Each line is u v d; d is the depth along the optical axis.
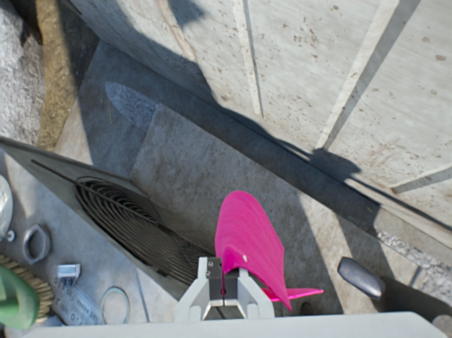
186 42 0.799
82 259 0.480
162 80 1.330
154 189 1.119
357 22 0.363
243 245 0.196
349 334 0.118
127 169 1.317
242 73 0.730
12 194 0.532
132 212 0.706
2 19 1.286
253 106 0.910
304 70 0.539
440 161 0.531
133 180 1.146
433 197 0.691
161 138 1.139
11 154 0.557
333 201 1.086
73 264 0.479
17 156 0.600
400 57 0.371
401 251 1.007
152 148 1.143
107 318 0.456
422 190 0.693
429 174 0.623
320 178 1.108
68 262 0.485
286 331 0.120
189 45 0.781
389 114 0.498
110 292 0.458
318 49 0.458
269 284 0.161
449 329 0.558
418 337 0.116
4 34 1.283
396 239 1.018
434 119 0.438
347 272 0.753
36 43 1.503
